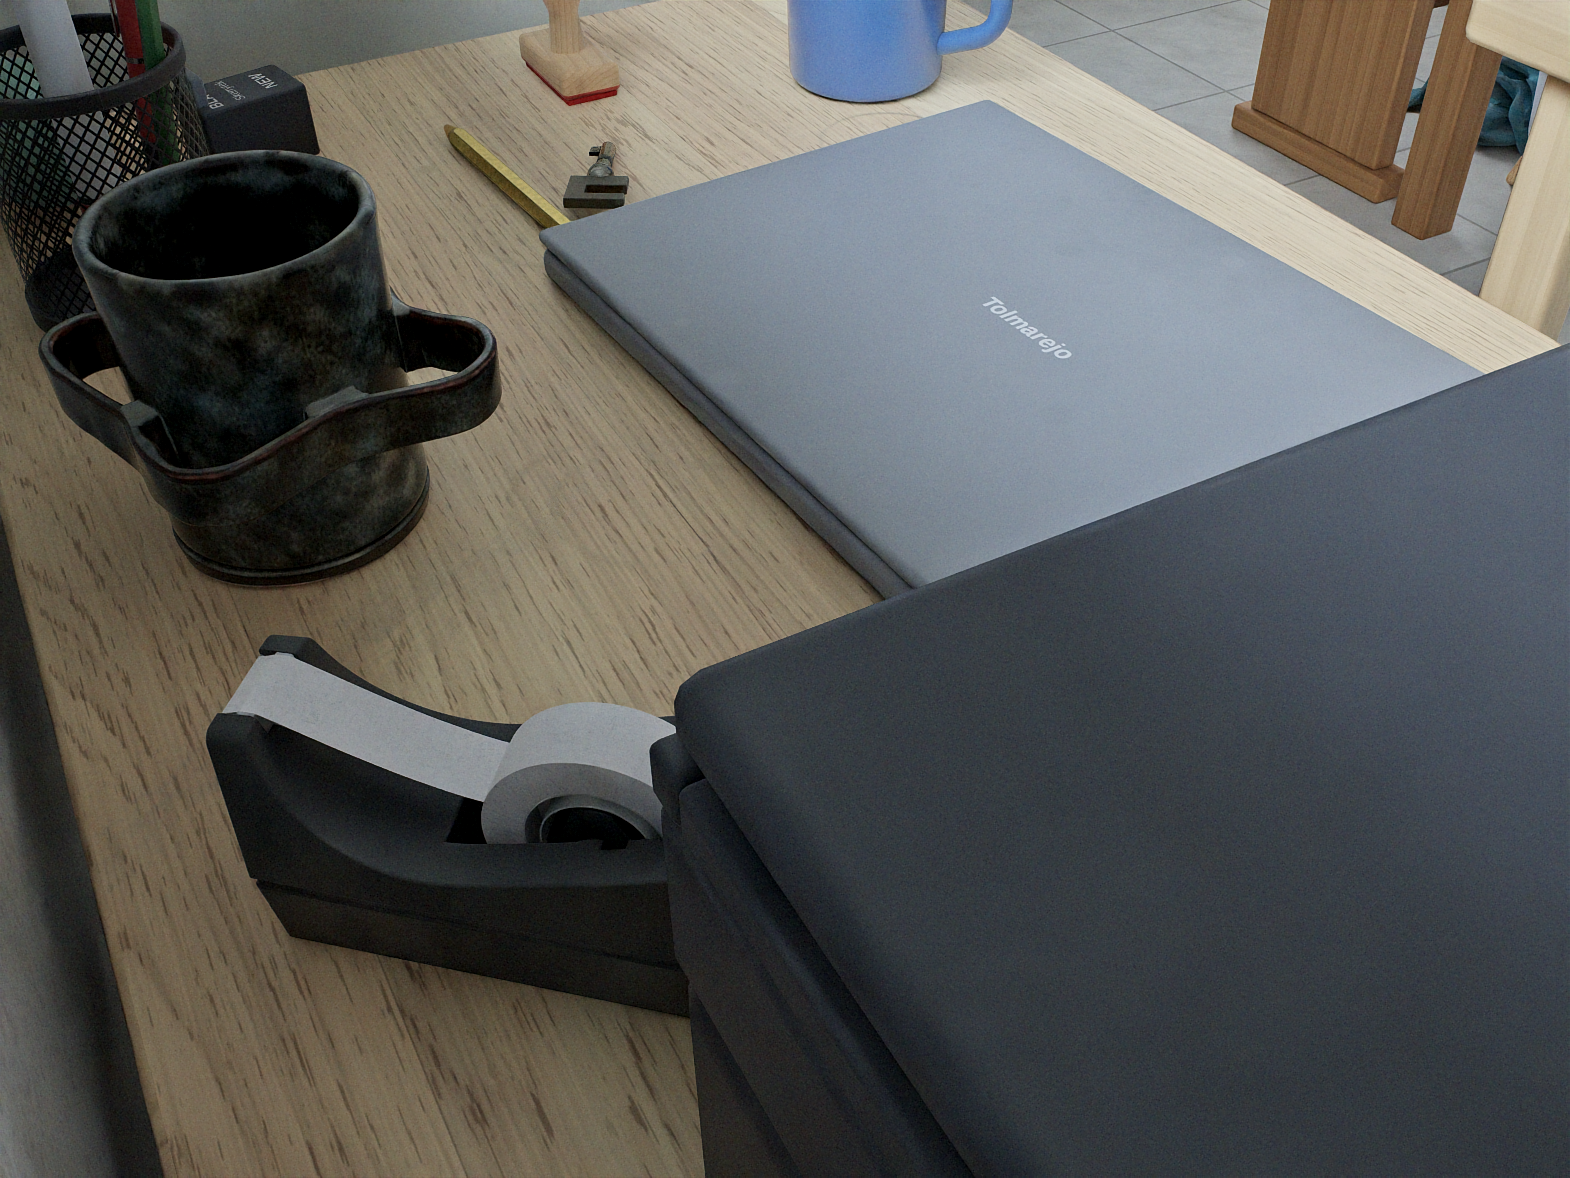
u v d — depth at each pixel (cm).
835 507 47.2
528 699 44.2
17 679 53.9
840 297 56.5
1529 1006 16.9
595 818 34.8
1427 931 17.6
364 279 44.0
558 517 50.6
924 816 19.0
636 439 53.9
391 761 35.3
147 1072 35.3
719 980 22.8
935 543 45.7
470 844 35.6
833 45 72.8
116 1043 45.8
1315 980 17.2
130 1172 39.9
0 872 36.8
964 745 19.9
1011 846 18.7
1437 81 203.8
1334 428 49.8
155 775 42.2
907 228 60.4
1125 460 48.6
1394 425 25.2
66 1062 36.4
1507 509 23.5
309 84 77.6
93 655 45.9
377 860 35.1
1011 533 46.0
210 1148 33.8
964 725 20.2
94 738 43.3
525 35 77.6
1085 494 47.3
